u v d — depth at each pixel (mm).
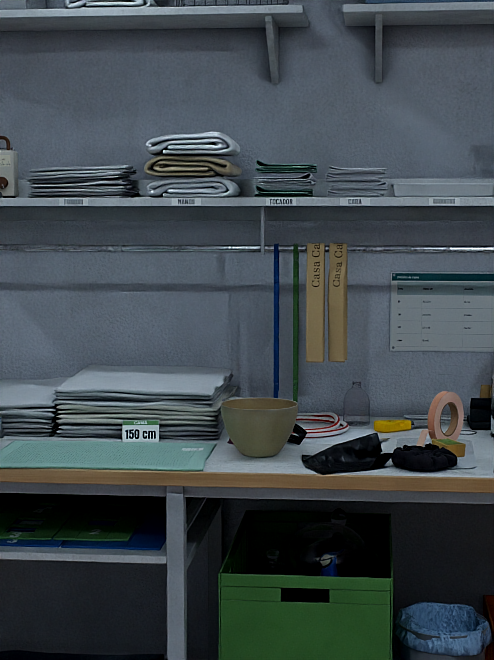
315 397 3463
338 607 2834
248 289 3452
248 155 3415
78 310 3507
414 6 3088
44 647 3617
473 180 3290
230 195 3175
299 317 3446
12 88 3463
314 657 2852
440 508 3459
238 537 3218
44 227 3493
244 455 2891
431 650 2912
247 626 2860
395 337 3421
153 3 3222
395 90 3358
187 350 3487
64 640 3609
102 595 3584
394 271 3407
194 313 3474
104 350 3511
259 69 3389
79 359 3521
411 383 3432
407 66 3348
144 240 3468
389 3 3094
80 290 3501
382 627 2828
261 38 3380
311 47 3369
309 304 3167
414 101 3356
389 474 2696
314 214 3355
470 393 3419
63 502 3242
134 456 2872
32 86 3457
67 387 3134
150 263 3473
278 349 3222
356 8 3103
